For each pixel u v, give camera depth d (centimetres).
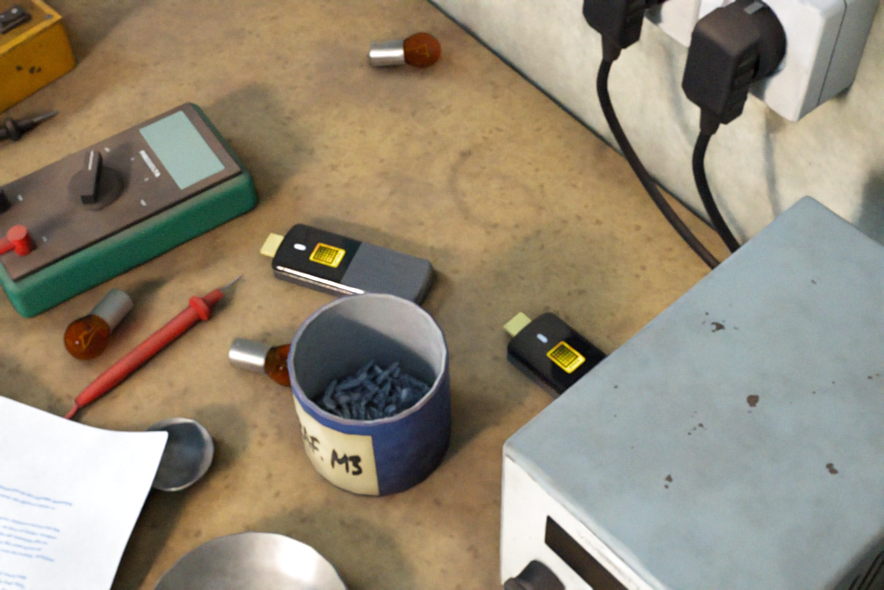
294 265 70.2
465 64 81.1
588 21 60.1
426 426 59.4
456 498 62.6
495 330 68.6
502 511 53.3
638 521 46.8
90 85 80.9
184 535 61.8
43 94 80.5
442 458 63.6
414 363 65.2
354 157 76.5
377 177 75.5
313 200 74.5
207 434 63.7
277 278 71.0
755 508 47.0
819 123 61.3
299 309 69.8
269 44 82.7
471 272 71.0
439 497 62.7
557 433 49.1
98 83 81.0
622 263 71.1
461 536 61.4
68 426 65.1
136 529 62.1
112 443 64.2
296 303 70.0
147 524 62.2
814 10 51.9
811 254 54.0
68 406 66.4
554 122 77.8
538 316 67.8
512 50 80.6
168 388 66.9
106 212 69.9
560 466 48.2
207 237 73.1
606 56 61.5
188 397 66.6
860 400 49.6
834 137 61.0
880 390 49.9
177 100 79.8
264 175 75.8
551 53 77.1
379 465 60.1
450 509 62.2
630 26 58.7
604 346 67.8
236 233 73.2
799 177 64.7
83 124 78.8
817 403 49.6
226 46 82.7
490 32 81.6
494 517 61.9
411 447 59.8
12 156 77.3
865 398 49.7
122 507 61.1
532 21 76.9
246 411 65.9
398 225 73.2
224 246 72.6
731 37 53.4
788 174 65.3
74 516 61.6
